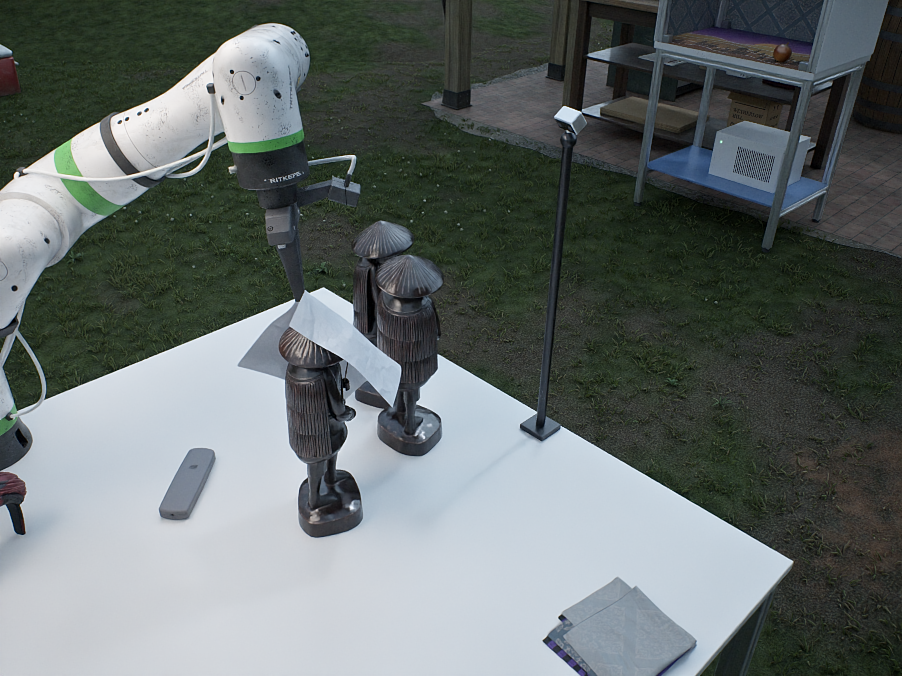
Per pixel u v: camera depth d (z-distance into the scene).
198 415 1.651
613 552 1.354
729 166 4.268
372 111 6.023
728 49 3.964
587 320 3.473
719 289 3.743
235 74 1.020
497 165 5.057
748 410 2.958
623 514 1.430
